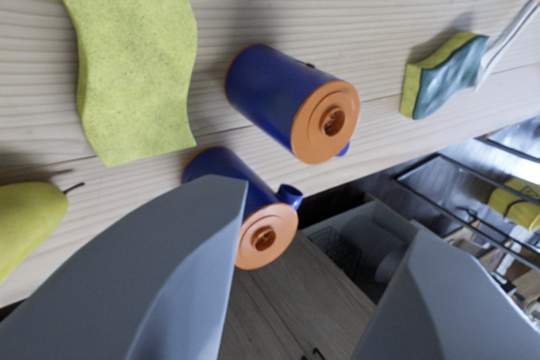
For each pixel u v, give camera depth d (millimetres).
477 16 428
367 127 420
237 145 321
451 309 66
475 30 441
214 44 261
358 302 1560
